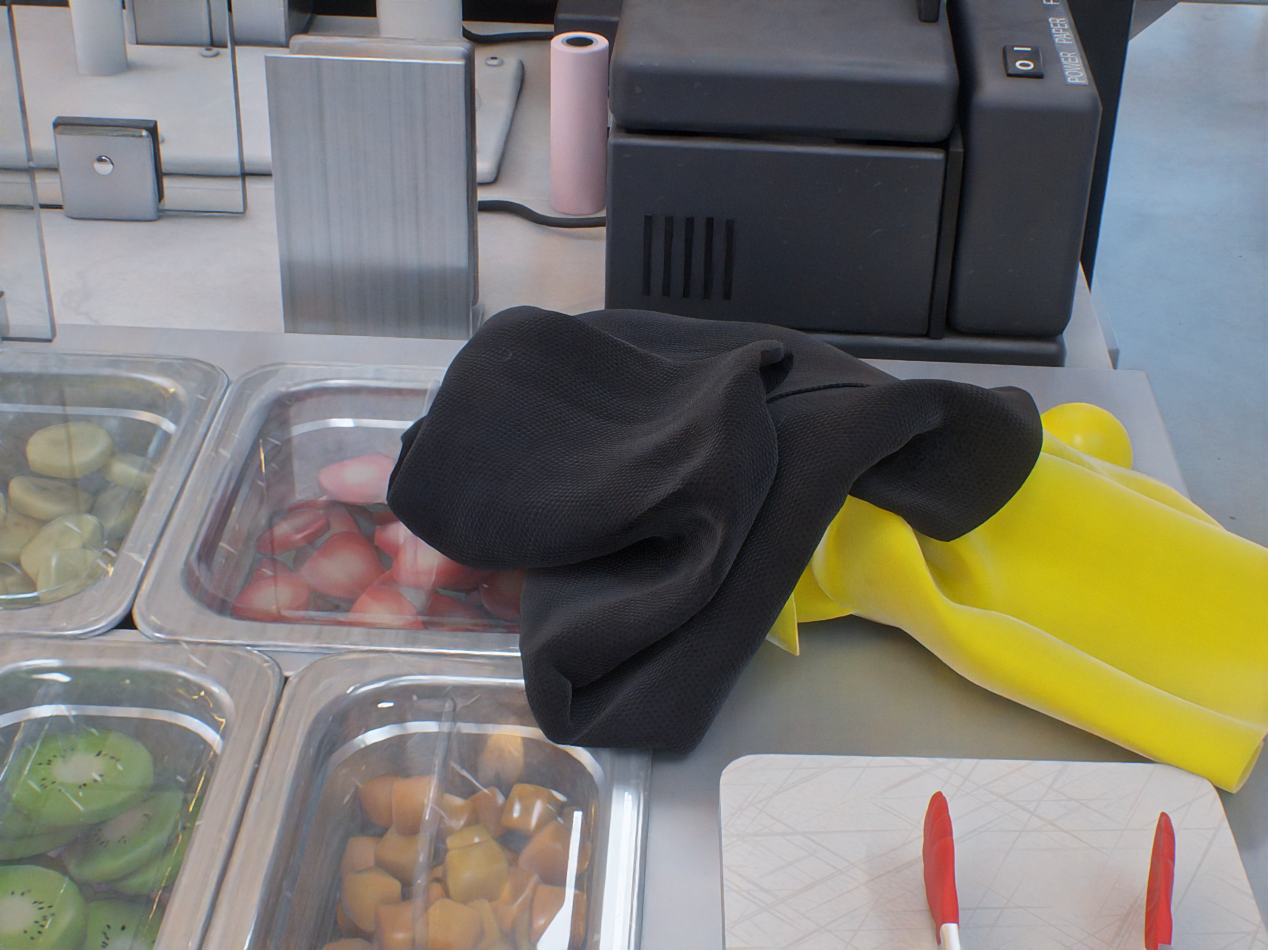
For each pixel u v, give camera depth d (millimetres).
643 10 822
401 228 825
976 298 825
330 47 823
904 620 628
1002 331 834
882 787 570
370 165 811
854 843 551
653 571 628
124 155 941
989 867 544
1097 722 589
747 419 604
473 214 865
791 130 794
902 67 781
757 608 591
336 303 843
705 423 614
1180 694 627
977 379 795
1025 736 610
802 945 518
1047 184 798
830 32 806
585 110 952
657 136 801
